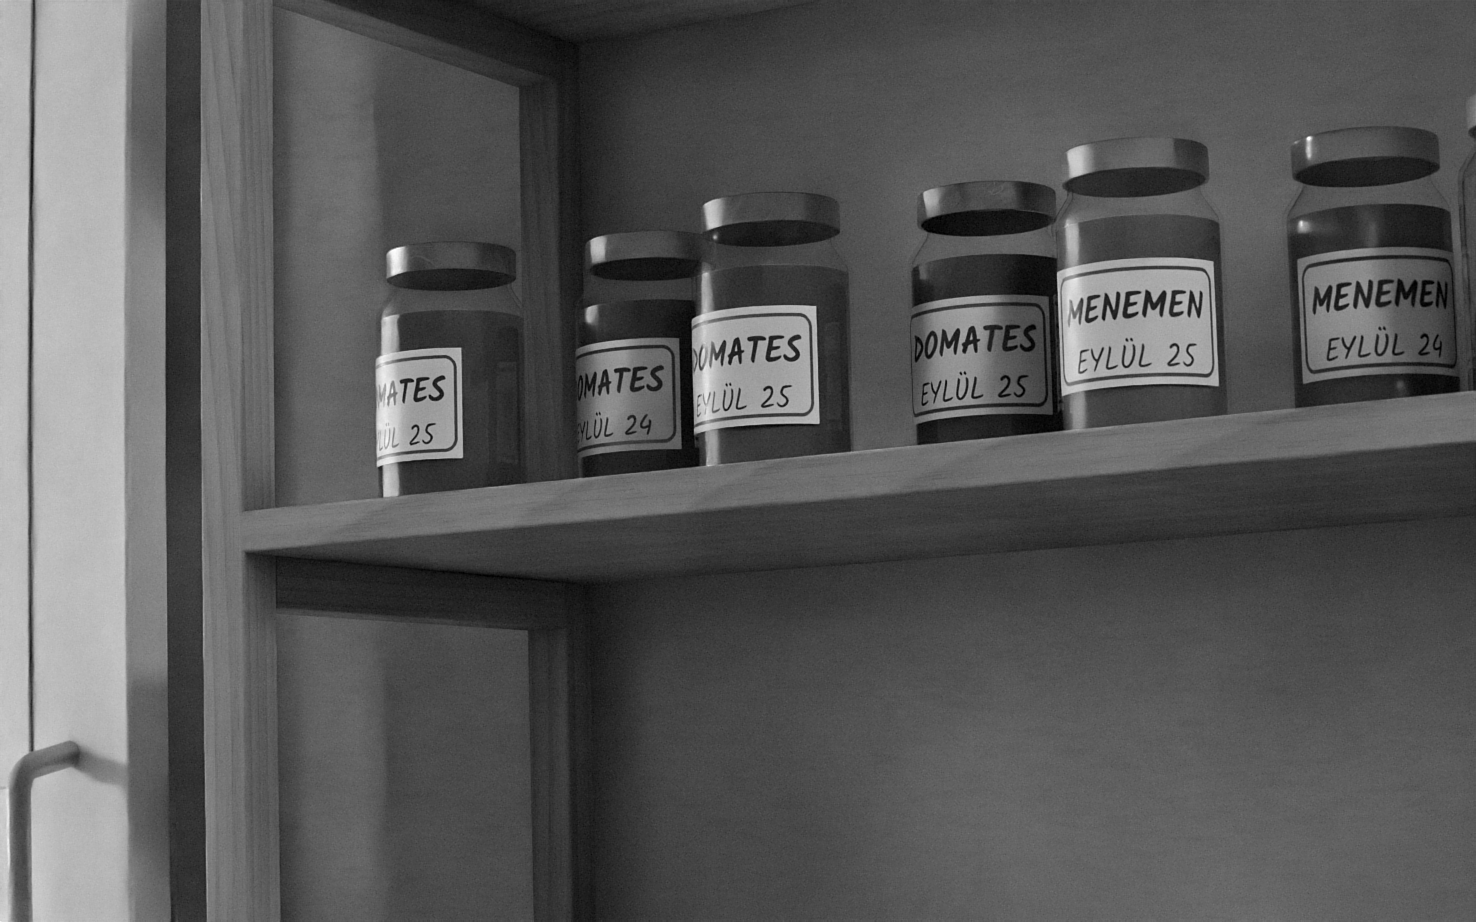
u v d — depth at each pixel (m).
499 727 2.021
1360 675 1.710
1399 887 1.688
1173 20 1.803
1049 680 1.813
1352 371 1.482
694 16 1.938
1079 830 1.795
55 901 1.887
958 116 1.875
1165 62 1.804
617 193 2.004
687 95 1.981
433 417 1.718
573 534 1.606
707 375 1.625
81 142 1.921
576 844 1.930
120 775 1.856
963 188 1.612
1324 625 1.724
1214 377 1.503
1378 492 1.510
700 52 1.979
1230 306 1.770
